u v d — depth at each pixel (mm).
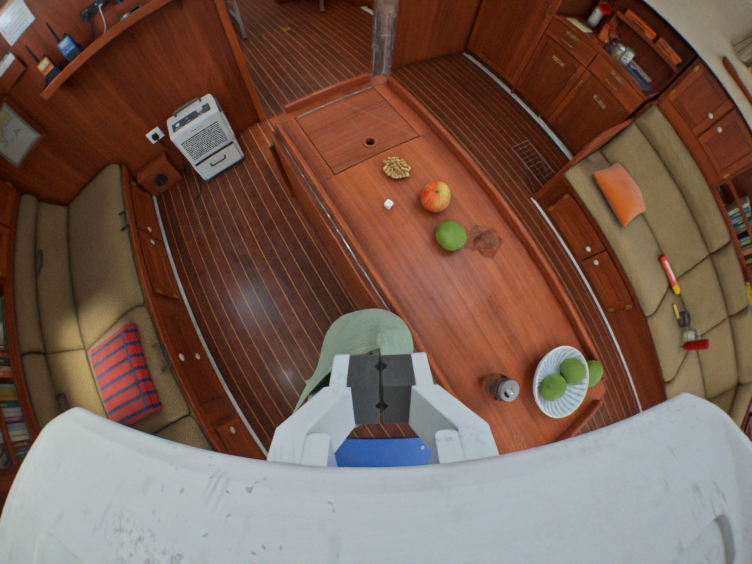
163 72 823
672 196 922
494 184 1513
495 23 1334
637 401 1283
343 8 1904
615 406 1274
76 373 690
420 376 79
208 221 1378
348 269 718
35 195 678
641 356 1183
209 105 1042
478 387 564
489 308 601
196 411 869
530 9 1037
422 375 80
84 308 832
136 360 774
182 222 1370
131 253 958
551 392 504
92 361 735
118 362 747
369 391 77
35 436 359
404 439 1199
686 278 958
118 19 419
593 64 984
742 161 488
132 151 1062
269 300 1312
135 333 822
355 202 635
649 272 1016
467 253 624
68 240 890
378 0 541
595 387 573
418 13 1259
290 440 57
